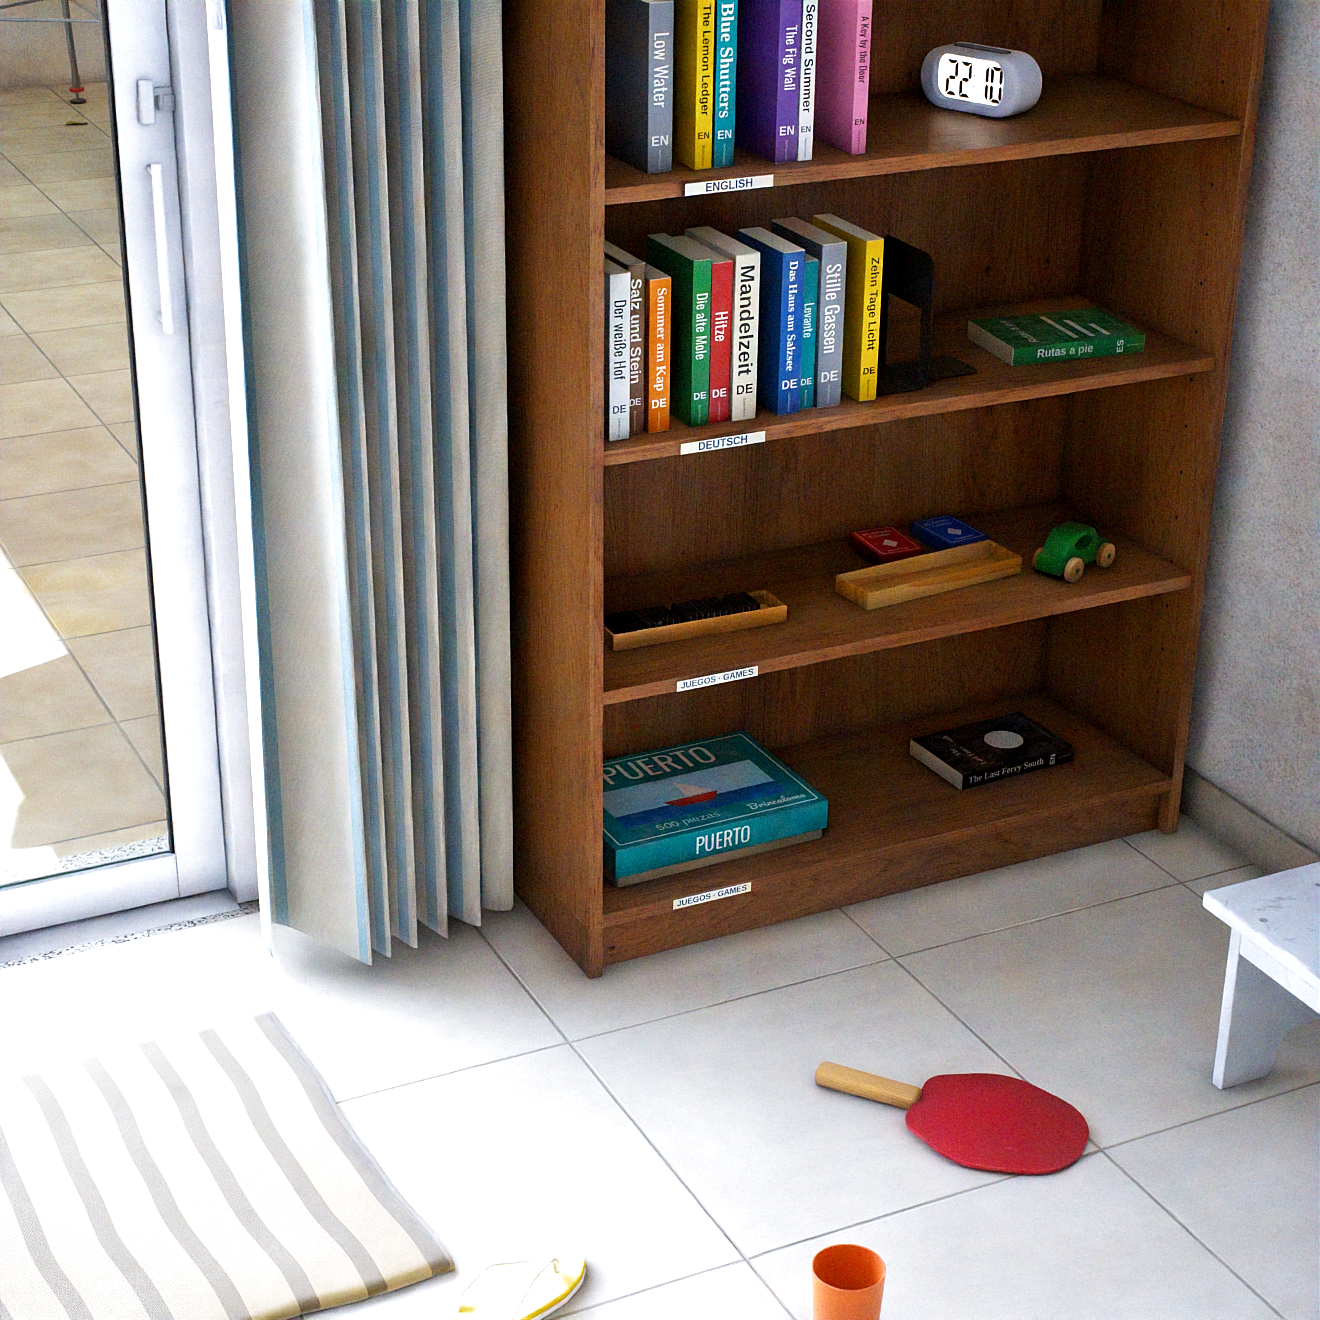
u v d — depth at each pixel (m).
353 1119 2.824
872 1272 2.473
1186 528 3.293
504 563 2.984
